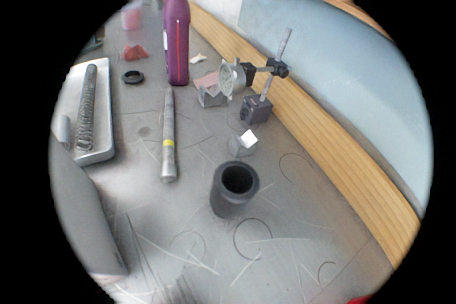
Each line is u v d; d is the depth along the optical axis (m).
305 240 0.281
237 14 0.509
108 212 0.236
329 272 0.256
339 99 0.298
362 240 0.302
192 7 0.696
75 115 0.316
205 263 0.230
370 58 0.229
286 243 0.271
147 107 0.379
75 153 0.270
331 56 0.283
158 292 0.195
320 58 0.302
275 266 0.247
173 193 0.279
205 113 0.409
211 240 0.250
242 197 0.199
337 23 0.250
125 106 0.366
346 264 0.268
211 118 0.403
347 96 0.283
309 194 0.338
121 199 0.253
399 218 0.258
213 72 0.528
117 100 0.372
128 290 0.186
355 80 0.262
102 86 0.383
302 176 0.361
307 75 0.339
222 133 0.383
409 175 0.228
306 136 0.397
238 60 0.275
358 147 0.304
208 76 0.476
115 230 0.225
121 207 0.246
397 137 0.232
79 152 0.273
